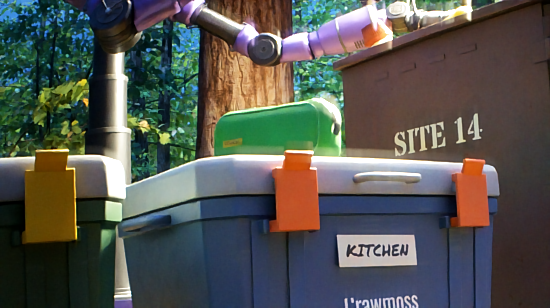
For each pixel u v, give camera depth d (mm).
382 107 1996
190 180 1113
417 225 1334
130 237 1324
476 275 1425
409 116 1926
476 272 1425
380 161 1274
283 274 1173
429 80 1865
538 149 1647
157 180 1203
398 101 1950
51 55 10756
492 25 1706
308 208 1153
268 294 1154
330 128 1295
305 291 1196
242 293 1131
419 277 1344
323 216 1211
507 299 1746
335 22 2643
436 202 1350
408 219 1320
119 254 2303
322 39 2650
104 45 1815
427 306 1360
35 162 882
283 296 1175
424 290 1353
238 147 1326
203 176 1102
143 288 1310
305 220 1149
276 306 1168
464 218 1353
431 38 1848
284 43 2662
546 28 1581
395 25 2657
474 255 1421
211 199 1109
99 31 1757
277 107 1309
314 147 1281
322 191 1196
